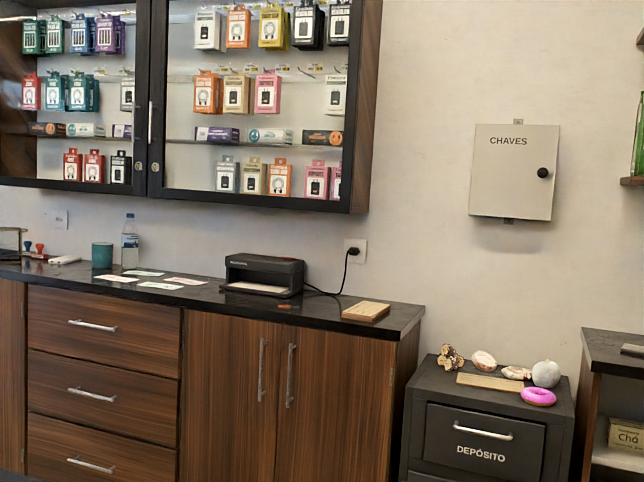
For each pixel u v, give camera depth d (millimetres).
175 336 1828
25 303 2058
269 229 2089
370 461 1622
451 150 1831
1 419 2146
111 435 1959
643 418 1682
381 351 1582
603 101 1663
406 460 1602
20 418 2109
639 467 1407
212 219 2172
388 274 1941
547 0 1694
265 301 1818
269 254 2097
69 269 2165
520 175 1690
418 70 1847
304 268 1999
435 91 1833
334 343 1631
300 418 1691
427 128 1852
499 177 1712
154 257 2284
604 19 1645
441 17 1807
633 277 1674
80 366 1983
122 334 1904
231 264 1970
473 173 1738
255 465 1761
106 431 1978
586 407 1483
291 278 1909
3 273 2075
